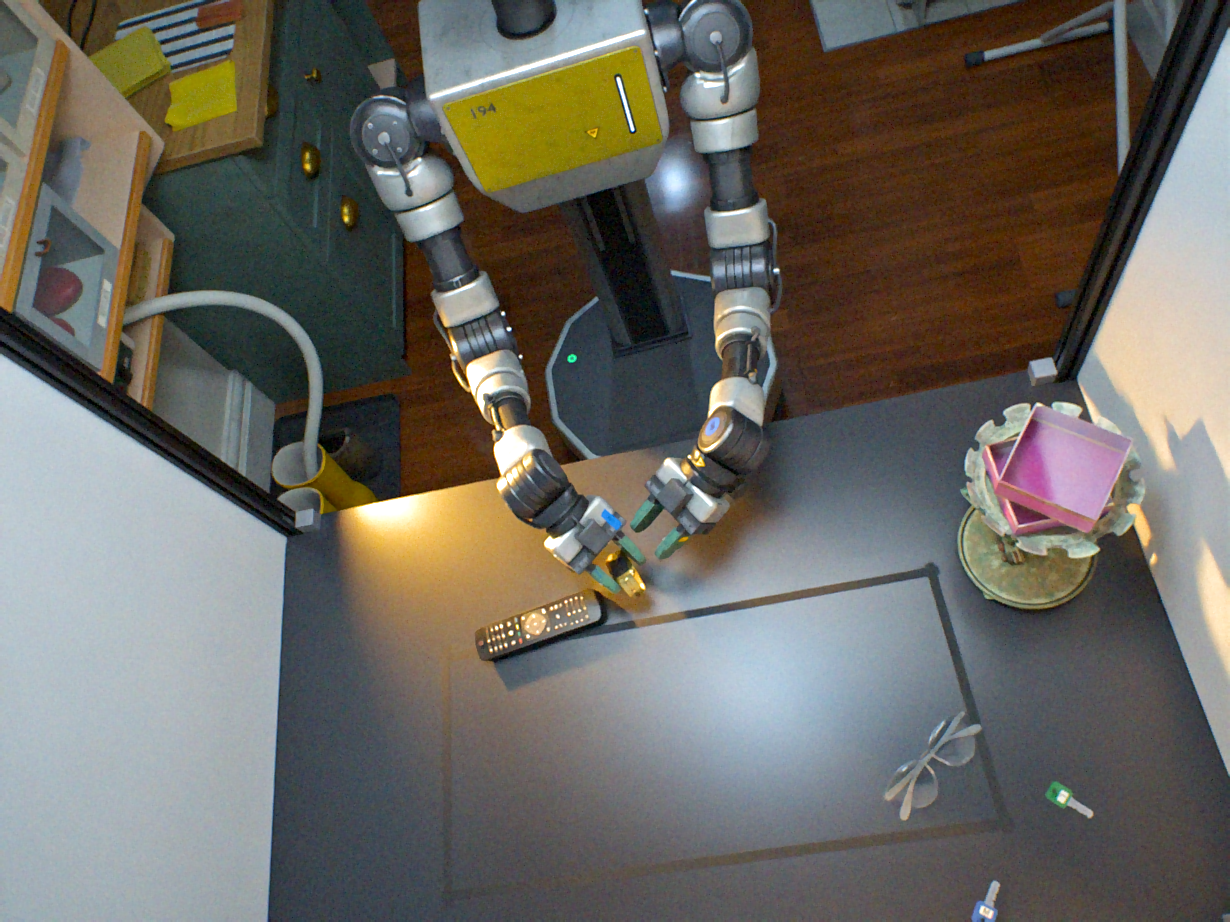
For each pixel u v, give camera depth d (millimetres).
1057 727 1137
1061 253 2260
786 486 1341
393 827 1261
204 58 1859
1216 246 874
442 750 1290
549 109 1213
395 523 1456
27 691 937
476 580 1386
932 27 2640
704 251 2491
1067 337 1245
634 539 1358
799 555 1295
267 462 2496
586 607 1307
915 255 2346
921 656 1205
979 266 2294
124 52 1894
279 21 2084
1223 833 1055
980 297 2259
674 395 2027
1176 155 914
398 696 1337
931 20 2650
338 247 2165
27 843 902
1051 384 1318
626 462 1412
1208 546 1013
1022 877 1080
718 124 1250
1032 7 2592
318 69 2170
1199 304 927
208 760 1192
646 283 1895
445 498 1455
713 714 1231
